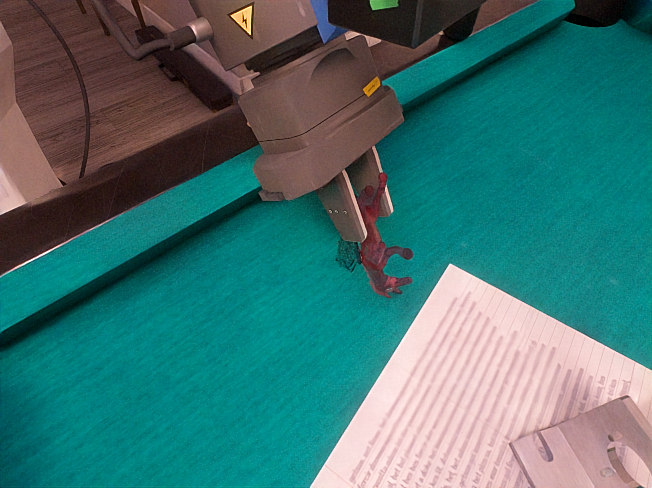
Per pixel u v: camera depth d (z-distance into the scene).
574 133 0.444
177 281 0.323
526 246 0.349
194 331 0.297
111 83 1.809
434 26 0.154
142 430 0.256
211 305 0.311
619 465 0.217
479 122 0.455
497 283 0.325
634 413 0.196
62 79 1.825
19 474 0.241
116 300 0.312
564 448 0.247
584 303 0.315
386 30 0.155
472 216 0.369
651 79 0.513
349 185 0.263
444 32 0.485
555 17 0.533
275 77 0.222
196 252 0.341
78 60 1.925
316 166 0.228
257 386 0.274
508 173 0.404
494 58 0.515
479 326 0.302
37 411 0.262
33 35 2.068
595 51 0.555
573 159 0.418
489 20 0.521
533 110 0.470
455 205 0.377
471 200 0.381
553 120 0.458
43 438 0.253
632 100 0.484
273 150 0.246
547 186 0.394
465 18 0.461
